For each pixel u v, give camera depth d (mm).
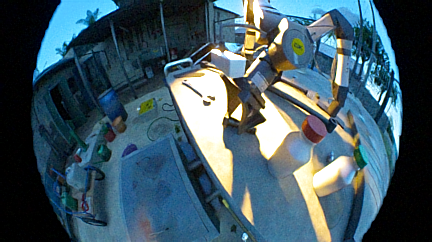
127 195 395
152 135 1390
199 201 471
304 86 474
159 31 3369
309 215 70
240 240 442
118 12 837
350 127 176
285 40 84
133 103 2203
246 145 215
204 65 660
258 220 98
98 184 539
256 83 165
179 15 3343
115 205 472
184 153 1182
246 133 241
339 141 158
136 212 327
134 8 1166
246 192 139
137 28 2622
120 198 356
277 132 234
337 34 107
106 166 816
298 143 102
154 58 3577
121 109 1518
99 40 1471
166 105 2009
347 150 120
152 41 3441
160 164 642
